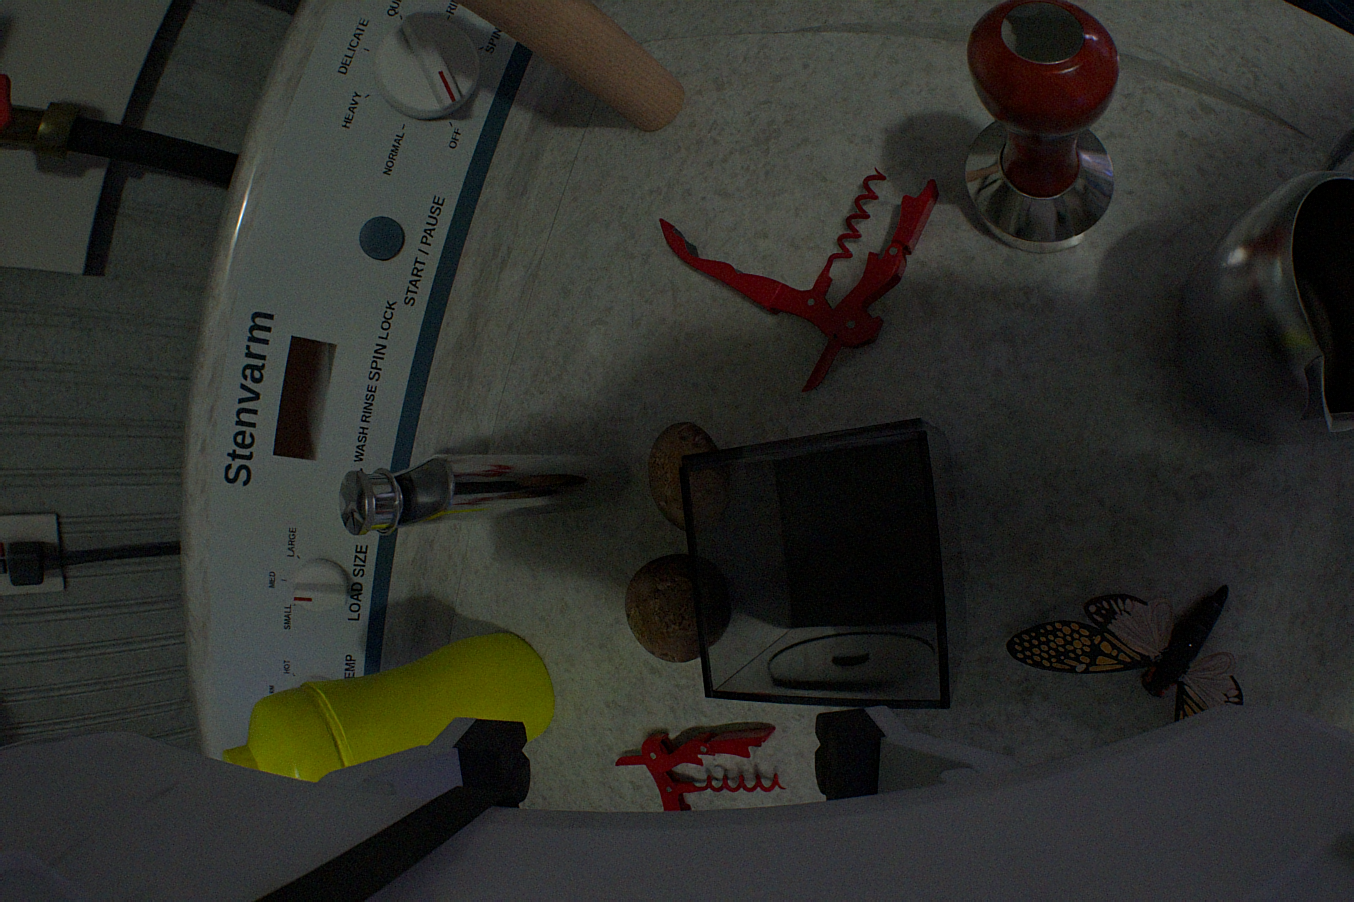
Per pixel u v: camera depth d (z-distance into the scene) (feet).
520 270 1.101
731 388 0.824
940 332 0.664
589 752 0.978
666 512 0.773
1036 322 0.600
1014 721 0.604
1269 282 0.281
